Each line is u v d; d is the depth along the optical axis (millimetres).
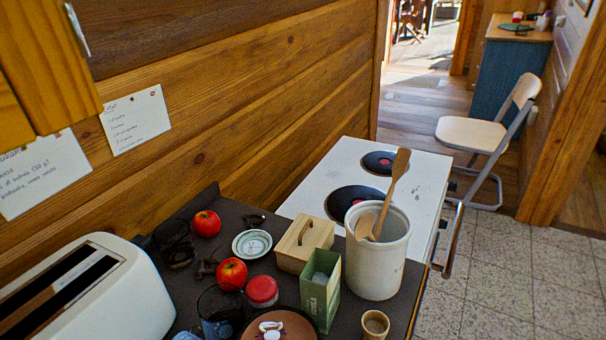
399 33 6455
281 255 730
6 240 554
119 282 517
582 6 1847
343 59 1651
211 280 747
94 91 300
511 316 1620
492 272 1836
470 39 4275
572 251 1935
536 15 3075
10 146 254
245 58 987
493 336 1541
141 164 757
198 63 832
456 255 1946
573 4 2054
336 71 1607
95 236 600
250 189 1171
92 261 550
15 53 244
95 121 638
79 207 656
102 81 641
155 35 709
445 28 6986
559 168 1882
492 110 2967
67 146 599
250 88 1041
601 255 1900
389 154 1159
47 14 256
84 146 630
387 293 675
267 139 1193
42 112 267
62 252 571
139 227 783
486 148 2051
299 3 1182
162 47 731
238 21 926
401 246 613
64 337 455
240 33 958
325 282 636
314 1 1273
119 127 679
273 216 917
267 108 1148
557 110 1751
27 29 247
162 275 765
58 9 261
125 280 526
